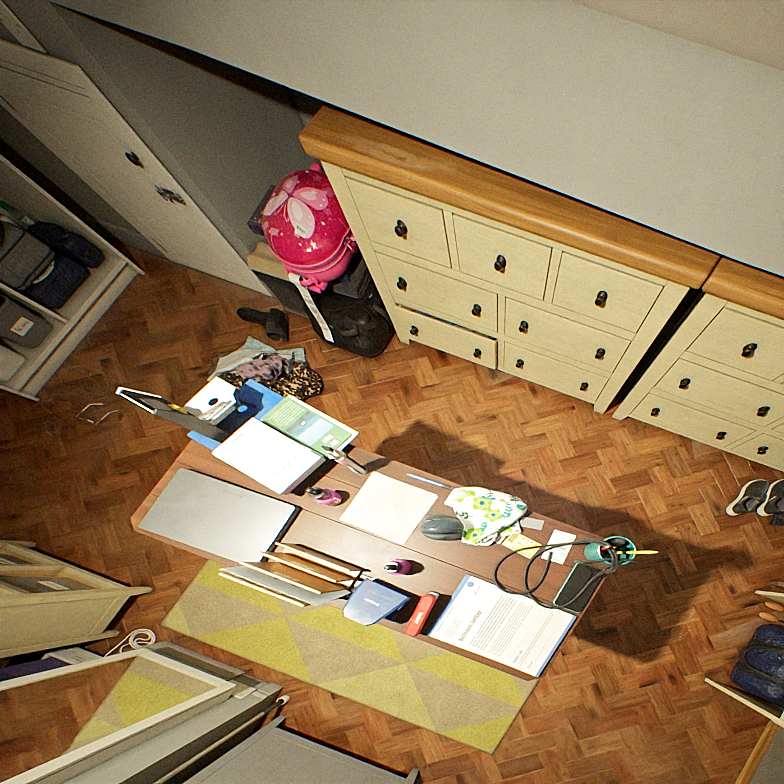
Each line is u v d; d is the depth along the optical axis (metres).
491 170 0.813
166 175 1.106
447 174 0.811
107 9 0.722
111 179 1.220
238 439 0.639
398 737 1.422
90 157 1.151
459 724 1.422
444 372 1.580
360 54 0.644
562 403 1.569
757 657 1.363
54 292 1.457
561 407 1.567
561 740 1.425
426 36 0.589
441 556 0.671
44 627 1.185
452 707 1.429
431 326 1.357
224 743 1.237
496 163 0.738
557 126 0.641
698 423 1.370
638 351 1.115
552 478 1.534
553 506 1.522
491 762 1.415
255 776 1.094
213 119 1.066
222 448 0.637
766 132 0.554
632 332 1.049
